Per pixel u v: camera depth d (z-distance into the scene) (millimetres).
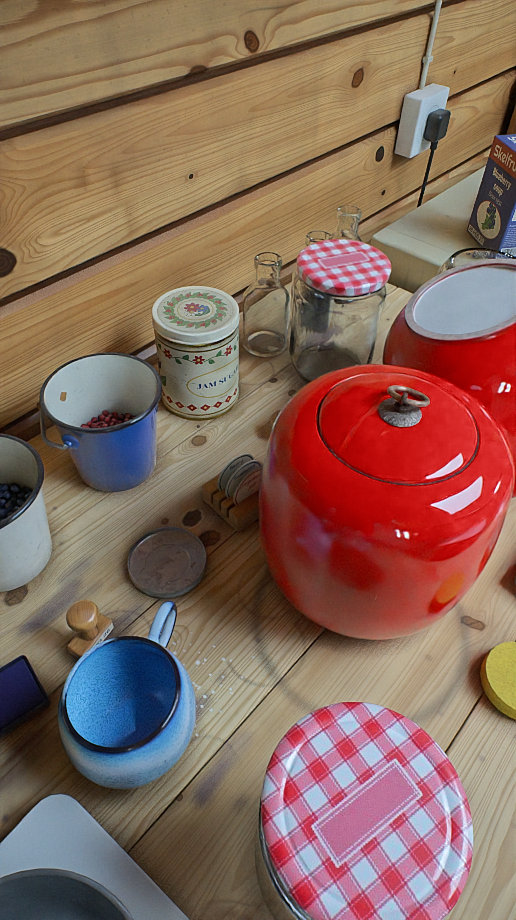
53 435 671
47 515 596
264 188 786
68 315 642
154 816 421
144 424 562
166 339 620
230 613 527
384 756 308
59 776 436
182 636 512
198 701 475
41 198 551
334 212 929
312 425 417
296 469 402
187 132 638
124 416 644
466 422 414
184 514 600
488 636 518
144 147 607
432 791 297
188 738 410
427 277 875
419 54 886
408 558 383
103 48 524
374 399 421
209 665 495
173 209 678
